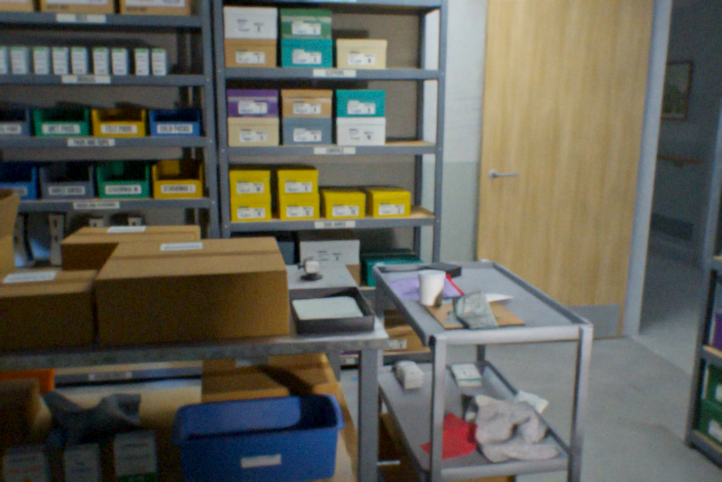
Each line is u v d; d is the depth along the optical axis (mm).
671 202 6023
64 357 1356
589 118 3644
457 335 1526
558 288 3835
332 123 3386
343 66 3170
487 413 1841
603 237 3811
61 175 3368
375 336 1471
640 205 3855
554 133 3632
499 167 3624
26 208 3027
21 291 1378
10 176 3341
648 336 4010
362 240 3791
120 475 1545
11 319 1358
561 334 1573
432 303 1773
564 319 1686
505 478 2030
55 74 2929
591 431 2854
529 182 3670
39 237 3484
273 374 1829
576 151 3674
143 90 3418
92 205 3074
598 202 3759
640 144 3773
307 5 3411
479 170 3647
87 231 1900
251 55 3087
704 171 5578
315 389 1763
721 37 5332
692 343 3898
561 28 3514
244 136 3152
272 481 1565
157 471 1594
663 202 6139
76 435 1705
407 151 3277
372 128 3250
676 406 3092
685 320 4307
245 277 1431
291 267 2069
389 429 2088
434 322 1658
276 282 1447
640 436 2813
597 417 2980
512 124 3584
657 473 2534
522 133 3603
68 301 1380
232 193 3209
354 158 3683
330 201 3288
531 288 1903
